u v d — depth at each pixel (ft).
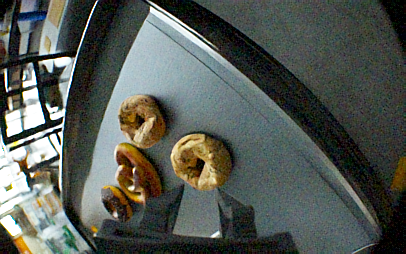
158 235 0.415
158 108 1.031
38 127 3.418
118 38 1.132
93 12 0.981
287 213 0.857
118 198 1.371
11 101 10.143
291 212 0.845
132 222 1.570
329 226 0.751
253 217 0.481
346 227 0.698
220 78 0.847
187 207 1.164
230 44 0.681
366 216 0.626
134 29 1.055
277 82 0.640
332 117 0.856
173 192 0.635
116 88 1.184
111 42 1.171
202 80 0.897
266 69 0.650
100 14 1.002
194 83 0.920
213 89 0.883
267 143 0.828
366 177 0.538
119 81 1.155
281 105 0.664
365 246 0.623
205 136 0.891
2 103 2.733
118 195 1.388
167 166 1.143
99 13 0.993
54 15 5.157
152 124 0.990
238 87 0.827
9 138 2.707
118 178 1.266
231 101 0.859
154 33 0.949
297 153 0.765
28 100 4.262
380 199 0.505
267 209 0.906
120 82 1.153
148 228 0.432
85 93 1.440
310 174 0.760
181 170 0.980
